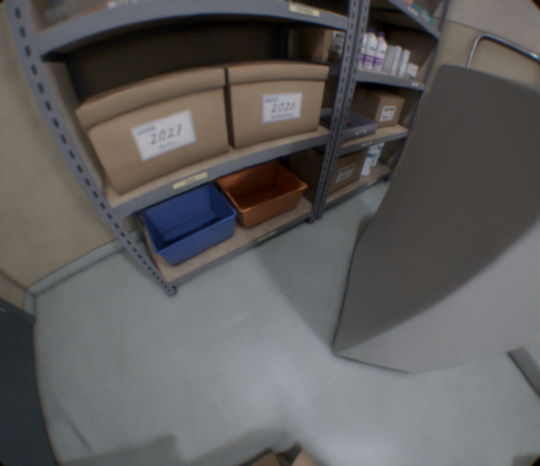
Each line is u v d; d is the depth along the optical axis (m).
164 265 0.813
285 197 0.908
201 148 0.530
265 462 0.374
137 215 0.898
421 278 0.297
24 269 0.620
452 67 0.254
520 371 0.458
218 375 0.631
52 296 0.746
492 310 0.187
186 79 0.373
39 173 0.492
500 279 0.150
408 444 0.416
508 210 0.133
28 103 0.328
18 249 0.557
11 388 0.298
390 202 0.602
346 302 0.769
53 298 0.740
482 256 0.165
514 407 0.352
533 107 0.084
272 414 0.546
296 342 0.720
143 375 0.598
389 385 0.585
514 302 0.157
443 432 0.410
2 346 0.364
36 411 0.346
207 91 0.426
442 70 0.300
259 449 0.461
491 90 0.151
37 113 0.372
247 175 1.037
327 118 0.953
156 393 0.561
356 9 0.367
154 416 0.503
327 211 1.183
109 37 0.356
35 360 0.514
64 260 0.773
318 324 0.766
